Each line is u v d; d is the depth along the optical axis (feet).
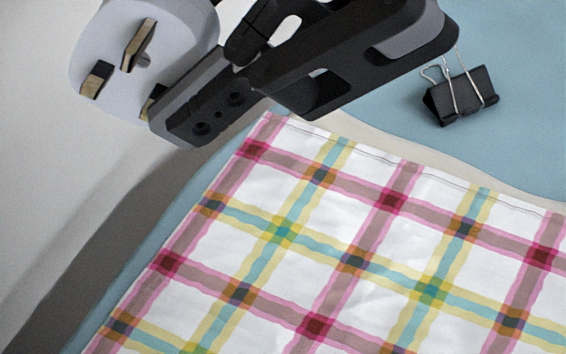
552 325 2.148
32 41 2.176
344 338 2.151
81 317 2.732
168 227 2.383
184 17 1.109
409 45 0.935
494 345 2.124
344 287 2.244
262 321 2.194
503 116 2.566
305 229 2.355
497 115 2.569
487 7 2.844
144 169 2.804
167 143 2.878
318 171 2.468
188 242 2.344
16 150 2.245
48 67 2.259
